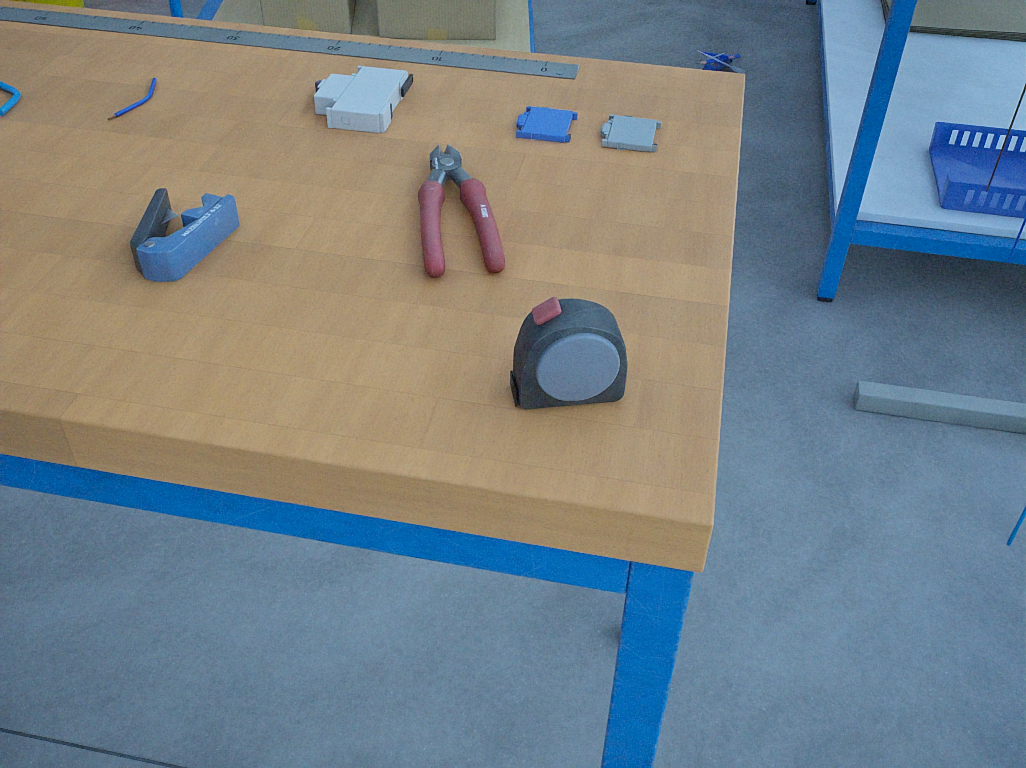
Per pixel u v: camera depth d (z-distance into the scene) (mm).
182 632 1476
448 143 820
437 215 709
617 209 748
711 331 640
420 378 602
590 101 880
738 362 1954
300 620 1495
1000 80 2458
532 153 809
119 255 694
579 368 562
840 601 1535
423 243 688
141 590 1531
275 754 1336
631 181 778
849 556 1600
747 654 1462
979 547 1618
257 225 724
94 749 1340
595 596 1535
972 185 1959
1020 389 1907
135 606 1509
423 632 1482
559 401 581
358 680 1421
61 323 637
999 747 1359
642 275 685
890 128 2262
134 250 663
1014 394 1896
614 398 585
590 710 1391
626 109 869
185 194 755
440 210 722
